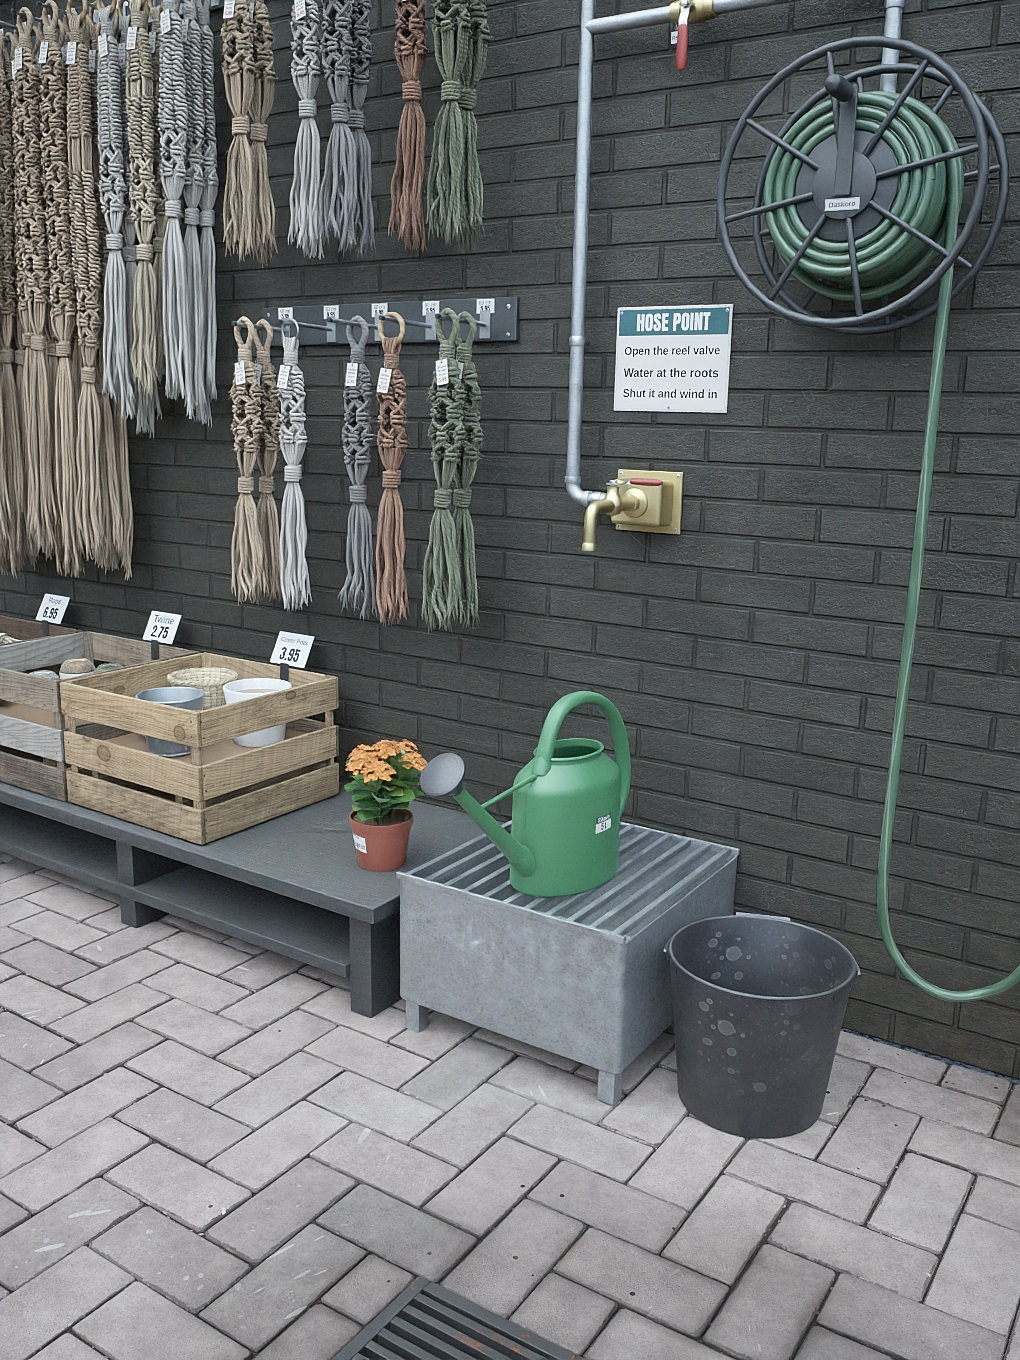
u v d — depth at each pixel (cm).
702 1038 175.8
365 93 218.8
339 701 262.1
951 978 196.4
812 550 196.1
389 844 212.9
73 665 280.1
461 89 216.5
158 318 254.8
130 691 255.9
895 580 189.4
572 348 208.1
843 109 161.1
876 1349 136.9
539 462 222.2
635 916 183.7
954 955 195.4
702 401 201.5
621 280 206.1
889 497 187.5
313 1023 207.9
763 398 195.9
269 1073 191.9
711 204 194.6
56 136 257.0
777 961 195.1
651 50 195.2
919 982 187.7
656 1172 168.6
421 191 217.3
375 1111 181.9
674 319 201.5
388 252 232.4
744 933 195.8
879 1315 141.5
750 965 196.5
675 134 195.7
